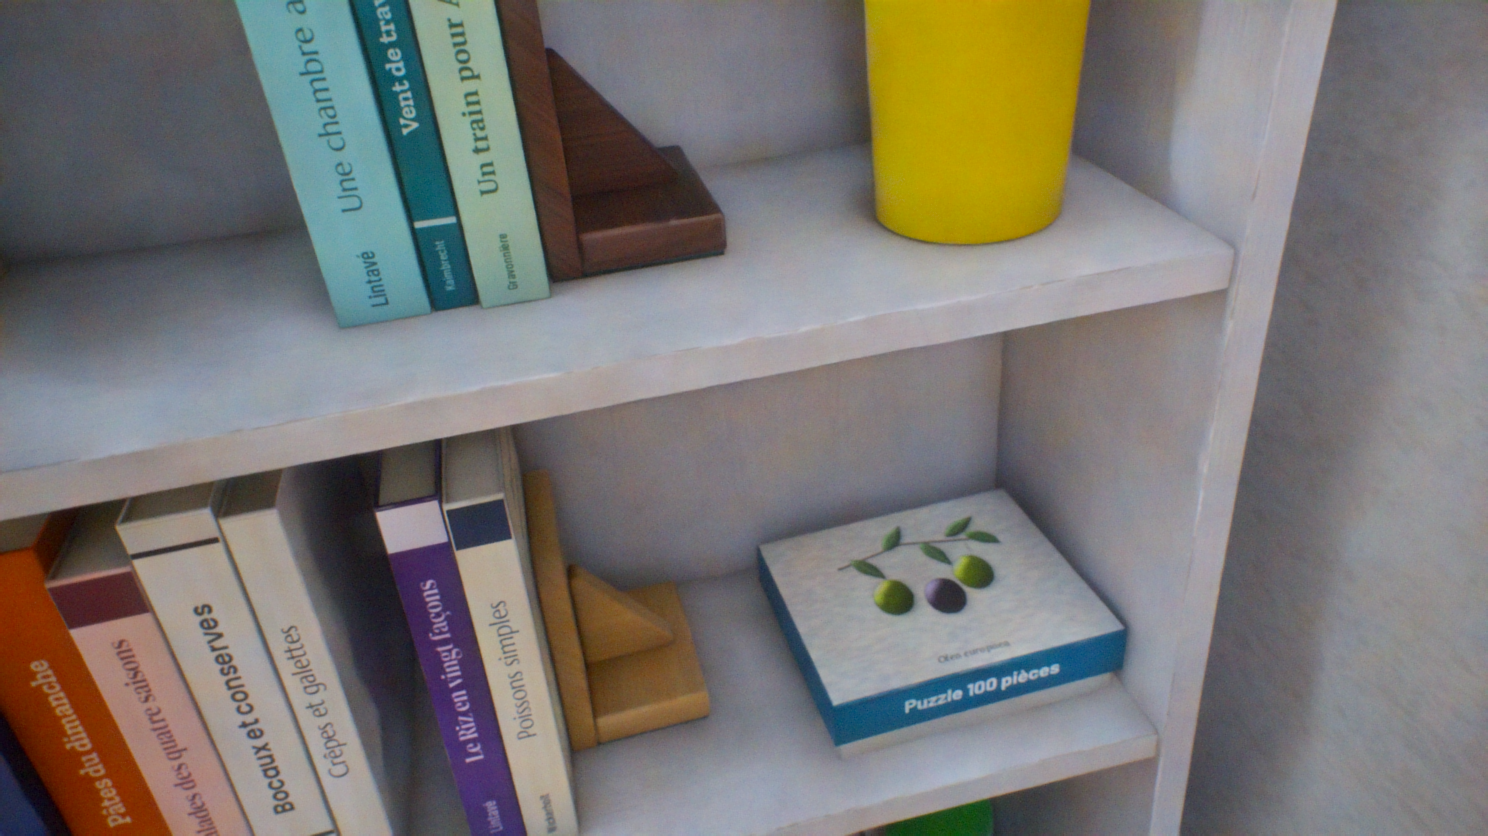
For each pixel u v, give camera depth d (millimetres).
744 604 760
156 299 526
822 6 609
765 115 631
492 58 442
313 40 427
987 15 455
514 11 450
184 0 536
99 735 520
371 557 653
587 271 513
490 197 468
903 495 795
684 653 693
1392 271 544
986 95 473
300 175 450
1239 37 464
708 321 467
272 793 546
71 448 415
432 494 501
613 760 654
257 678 511
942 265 497
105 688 497
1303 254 600
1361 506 595
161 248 582
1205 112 494
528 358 450
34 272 563
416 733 685
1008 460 778
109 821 545
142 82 549
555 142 479
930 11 461
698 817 616
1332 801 673
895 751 644
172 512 469
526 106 469
